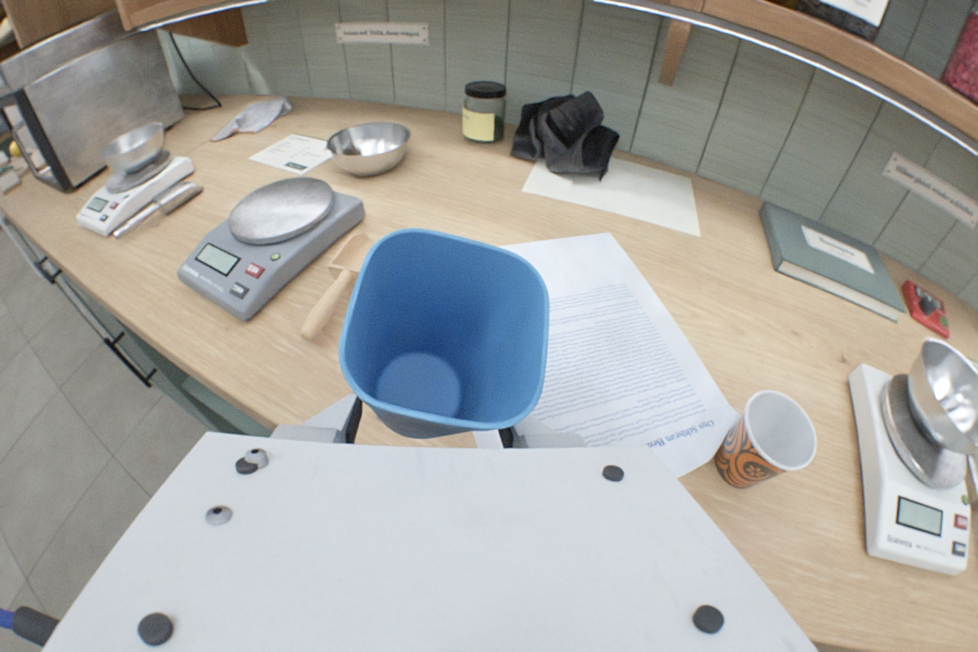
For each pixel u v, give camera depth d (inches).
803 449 8.86
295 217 14.96
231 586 2.20
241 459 3.47
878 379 11.13
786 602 7.90
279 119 27.02
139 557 2.16
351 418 5.59
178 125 28.60
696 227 18.55
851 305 15.57
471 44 22.31
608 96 21.46
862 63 7.70
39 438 42.63
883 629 6.76
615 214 18.77
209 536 2.56
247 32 26.90
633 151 23.33
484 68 23.27
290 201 15.75
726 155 20.61
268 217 15.01
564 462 4.21
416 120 25.80
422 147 22.86
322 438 4.54
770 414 10.04
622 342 13.61
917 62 11.04
